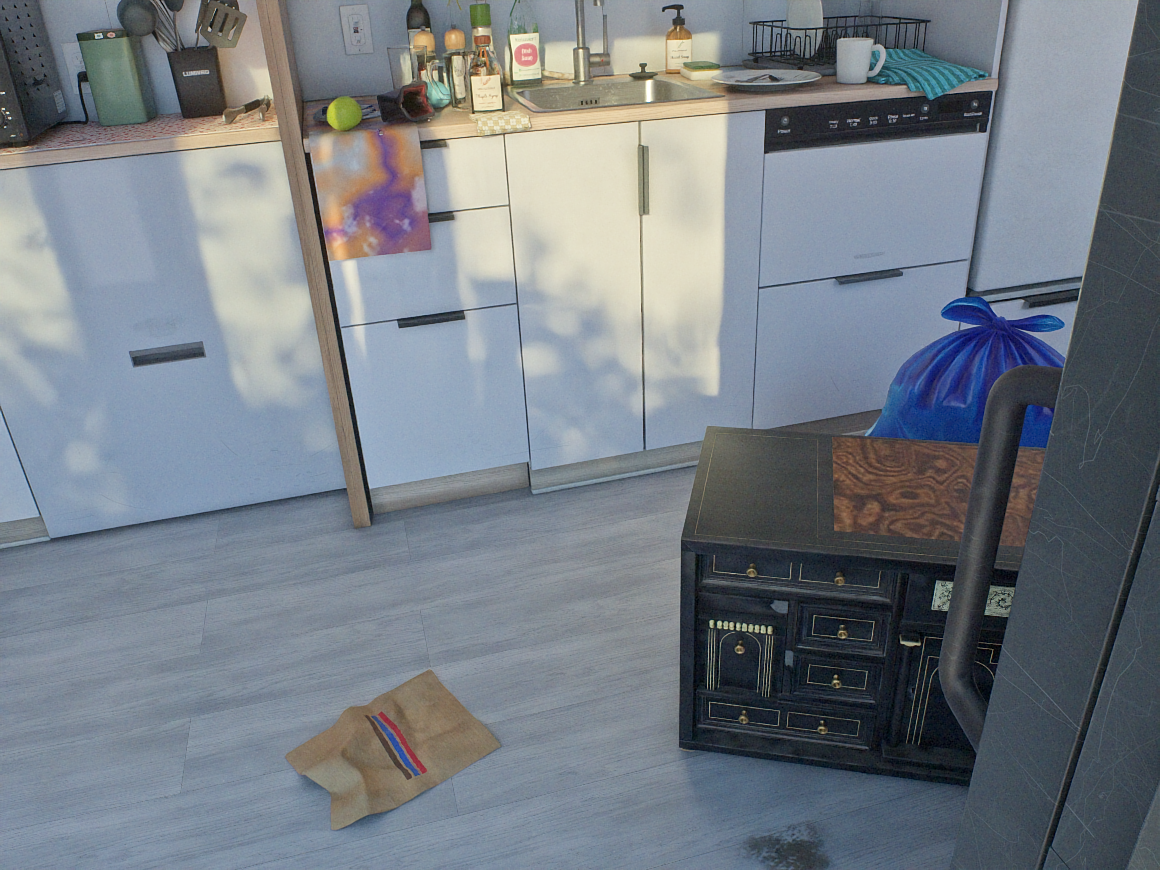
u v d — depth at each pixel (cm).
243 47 221.4
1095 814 22.0
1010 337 202.2
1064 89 220.0
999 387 27.1
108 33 200.4
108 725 167.3
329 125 193.0
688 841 140.4
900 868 134.3
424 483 227.9
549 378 218.6
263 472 230.1
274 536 221.2
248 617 194.0
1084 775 22.2
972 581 30.3
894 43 251.3
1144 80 19.7
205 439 222.2
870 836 139.5
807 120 207.0
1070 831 23.0
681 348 224.6
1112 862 21.6
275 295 211.5
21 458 212.2
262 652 183.8
